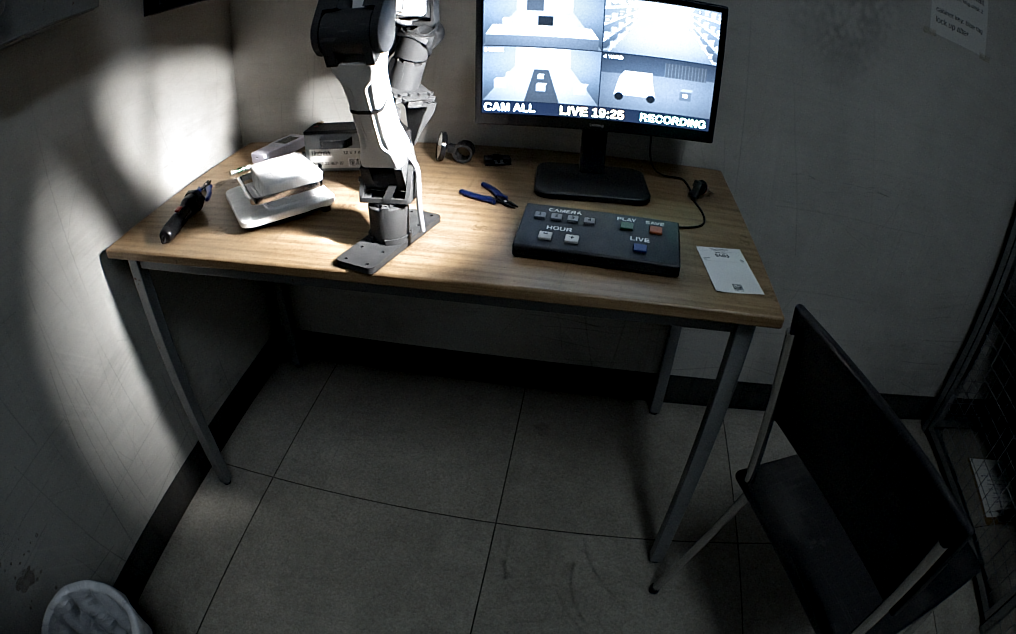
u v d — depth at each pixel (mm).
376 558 1201
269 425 1528
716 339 1504
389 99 726
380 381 1710
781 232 1292
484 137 1287
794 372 695
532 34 937
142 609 965
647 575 1177
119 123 884
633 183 1089
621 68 958
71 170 774
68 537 780
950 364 1403
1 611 511
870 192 1176
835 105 1079
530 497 1372
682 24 893
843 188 1189
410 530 1275
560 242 851
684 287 804
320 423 1550
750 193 1252
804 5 962
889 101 1033
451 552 1230
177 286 1191
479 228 936
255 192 1017
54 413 782
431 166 1173
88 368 890
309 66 1232
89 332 889
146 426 1092
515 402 1655
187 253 865
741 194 1258
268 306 1659
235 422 1505
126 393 1019
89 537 850
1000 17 778
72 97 723
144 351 1081
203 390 1335
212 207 1020
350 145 1114
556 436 1547
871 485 533
